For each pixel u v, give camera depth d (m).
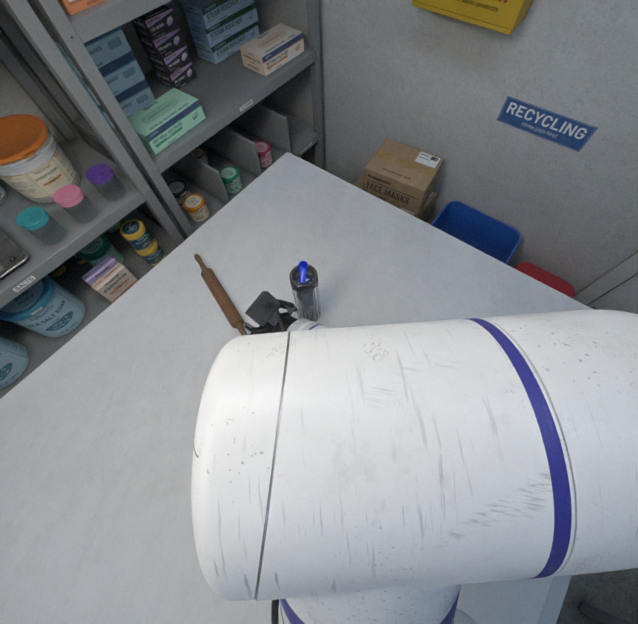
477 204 1.526
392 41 1.237
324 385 0.145
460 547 0.128
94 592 0.683
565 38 0.941
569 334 0.162
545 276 1.472
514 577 0.141
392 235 1.103
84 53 0.777
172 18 1.119
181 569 0.697
